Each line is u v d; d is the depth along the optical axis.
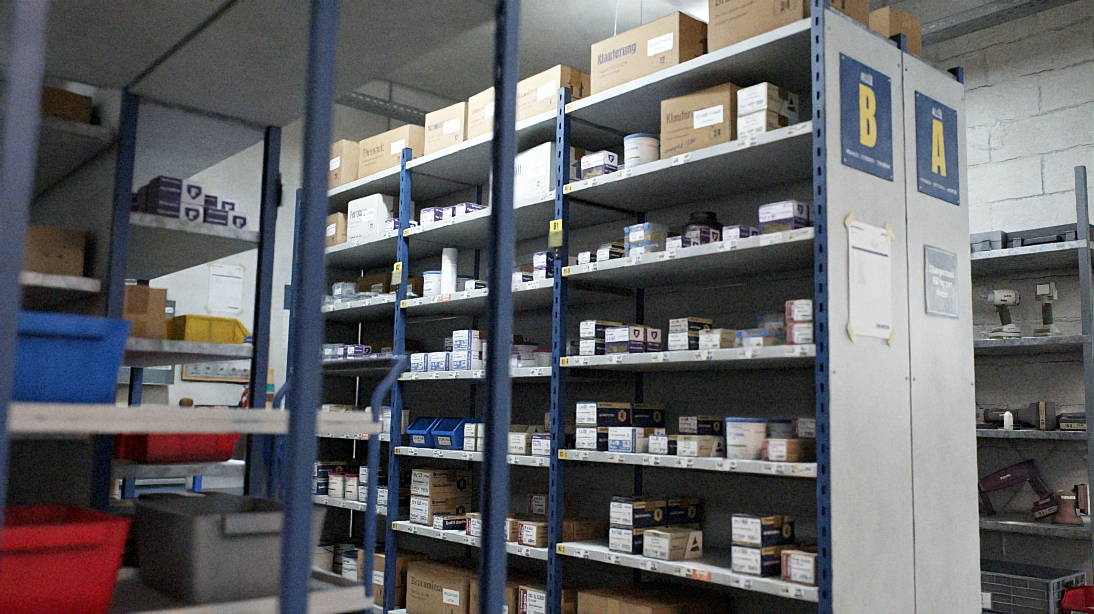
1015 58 4.499
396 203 4.143
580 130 3.292
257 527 1.739
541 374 3.077
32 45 1.137
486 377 1.599
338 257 4.439
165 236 2.331
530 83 3.334
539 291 3.206
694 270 2.868
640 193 3.048
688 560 2.650
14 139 1.117
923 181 2.643
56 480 2.324
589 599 2.847
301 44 1.870
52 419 1.477
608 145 3.466
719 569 2.501
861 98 2.446
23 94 1.127
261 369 2.343
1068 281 4.222
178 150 2.621
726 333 2.565
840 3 2.570
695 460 2.547
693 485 3.053
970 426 2.732
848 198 2.371
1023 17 4.487
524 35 5.795
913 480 2.485
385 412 3.849
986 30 4.622
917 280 2.582
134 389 3.086
